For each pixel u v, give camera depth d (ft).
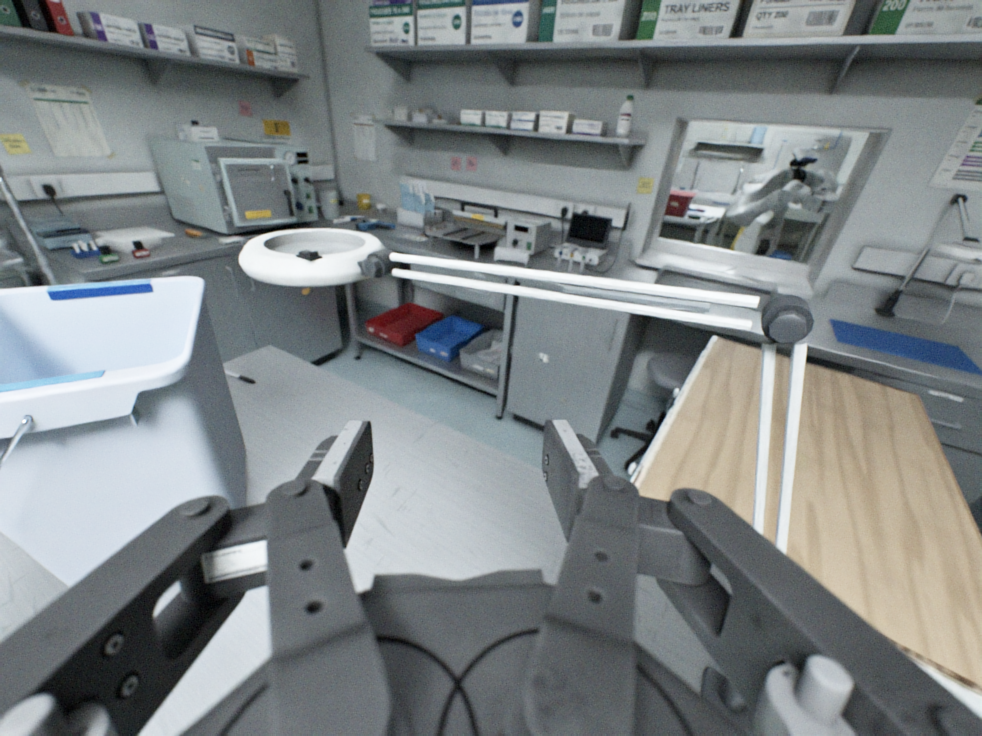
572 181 7.374
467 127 7.021
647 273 6.696
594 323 5.967
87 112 6.185
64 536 1.559
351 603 0.194
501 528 2.217
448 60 7.584
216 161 6.273
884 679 0.183
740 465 2.912
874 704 0.174
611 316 5.786
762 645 0.230
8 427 1.221
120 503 1.593
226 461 1.859
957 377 4.184
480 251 7.166
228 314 6.813
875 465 3.015
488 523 2.239
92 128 6.285
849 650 0.196
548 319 6.340
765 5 4.579
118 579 0.223
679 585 0.309
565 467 0.371
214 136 6.709
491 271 1.299
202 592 0.278
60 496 1.472
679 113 6.155
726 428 3.284
